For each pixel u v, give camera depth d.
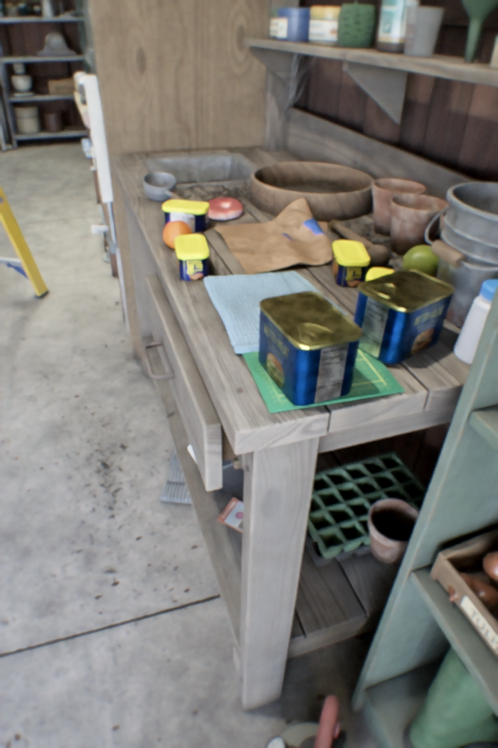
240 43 1.635
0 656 1.163
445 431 1.346
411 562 0.748
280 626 0.897
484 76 0.673
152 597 1.302
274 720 1.071
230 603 1.098
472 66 0.729
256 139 1.833
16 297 2.630
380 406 0.621
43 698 1.090
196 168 1.624
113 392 1.998
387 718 0.965
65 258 3.053
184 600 1.298
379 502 1.047
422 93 1.195
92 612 1.261
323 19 1.144
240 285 0.835
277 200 1.141
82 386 2.024
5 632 1.208
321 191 1.342
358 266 0.844
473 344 0.673
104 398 1.966
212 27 1.582
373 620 1.114
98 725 1.051
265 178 1.315
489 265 0.690
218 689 1.122
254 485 0.648
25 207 3.837
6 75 5.532
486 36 0.978
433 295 0.662
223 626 1.244
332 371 0.579
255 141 1.836
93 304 2.584
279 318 0.595
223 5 1.556
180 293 0.835
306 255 0.955
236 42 1.629
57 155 5.260
